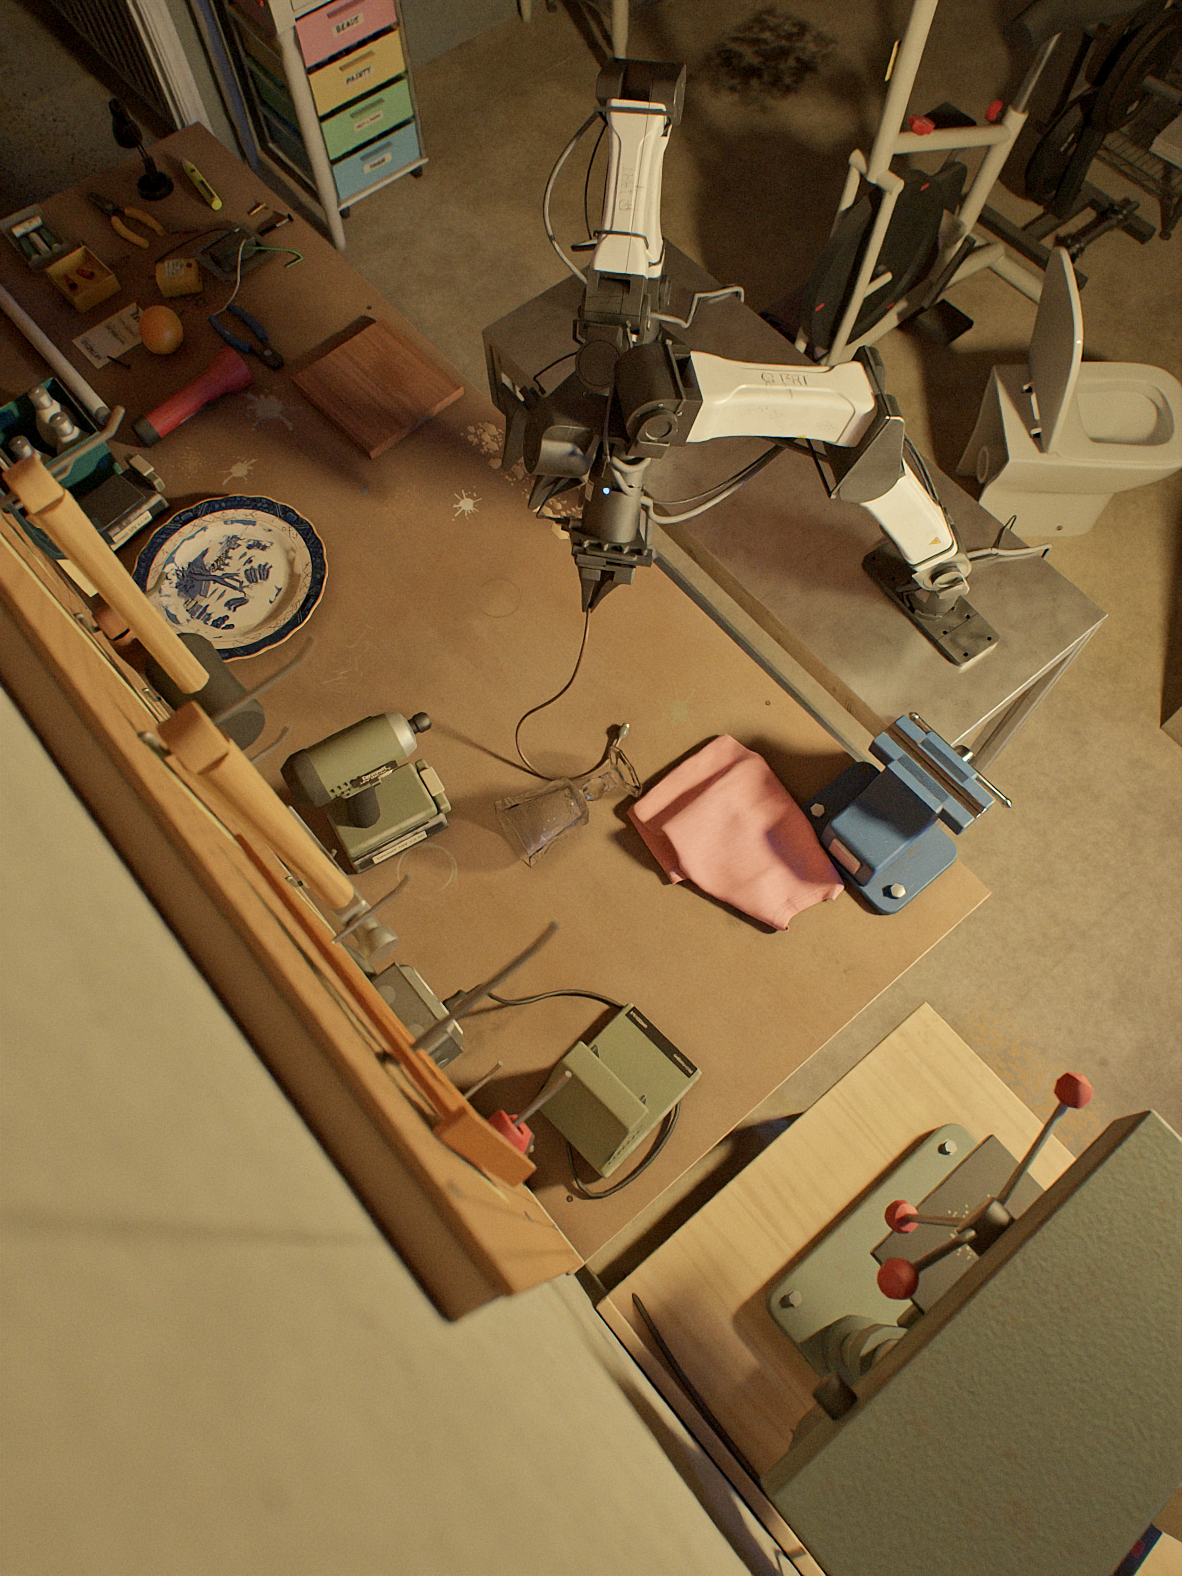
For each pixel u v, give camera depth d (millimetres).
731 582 1470
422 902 1305
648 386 957
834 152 3094
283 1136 315
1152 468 2258
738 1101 1211
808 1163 1232
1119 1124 745
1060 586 1436
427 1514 190
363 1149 360
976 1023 2133
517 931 1290
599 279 1274
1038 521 2524
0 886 228
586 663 1430
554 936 1287
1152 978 2162
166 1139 210
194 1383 143
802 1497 632
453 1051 1156
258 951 381
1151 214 2985
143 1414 125
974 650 1389
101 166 3113
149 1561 107
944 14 3327
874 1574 617
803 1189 1222
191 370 1633
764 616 1453
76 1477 105
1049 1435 643
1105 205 2953
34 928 229
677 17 3343
